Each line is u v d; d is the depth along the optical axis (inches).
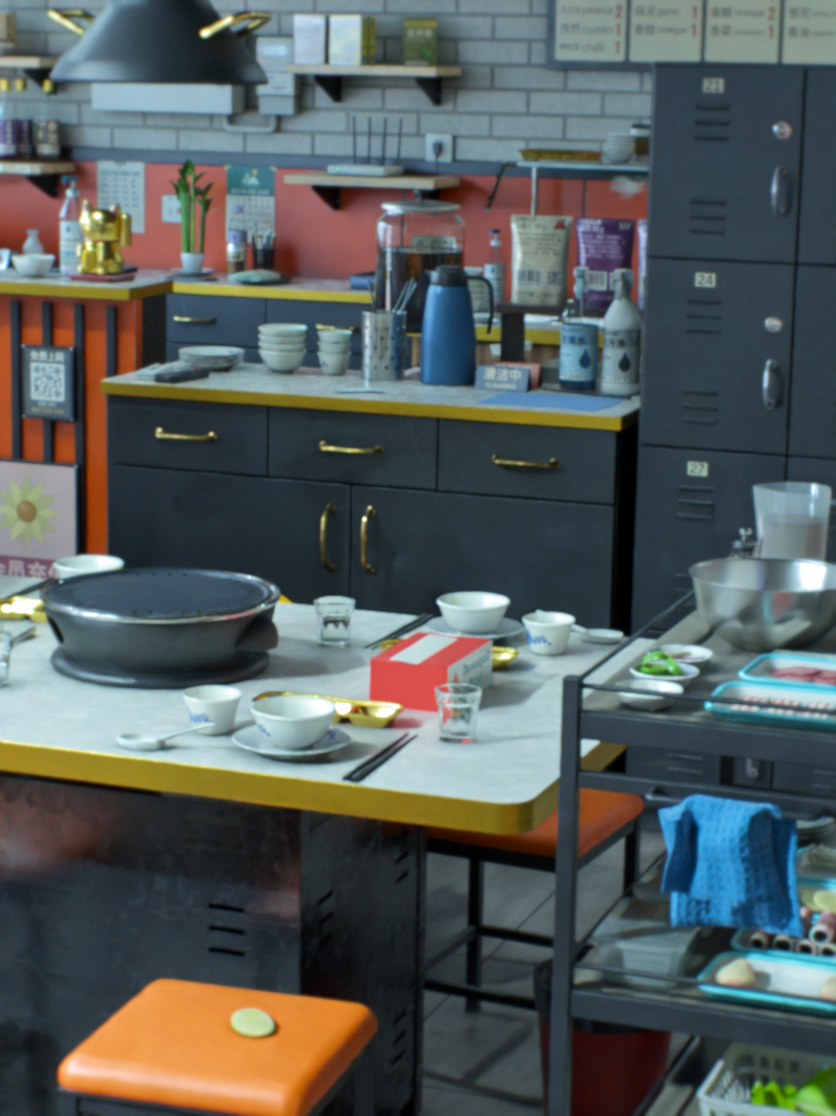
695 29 302.05
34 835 140.20
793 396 202.77
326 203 320.17
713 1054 146.35
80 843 139.25
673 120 202.22
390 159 319.43
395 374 227.04
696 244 203.35
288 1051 121.71
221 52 136.40
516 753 129.29
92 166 334.37
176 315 316.72
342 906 141.28
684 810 116.63
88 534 241.58
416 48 311.28
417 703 137.24
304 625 156.96
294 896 134.97
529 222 228.34
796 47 298.24
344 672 145.36
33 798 139.80
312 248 325.46
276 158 324.83
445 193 317.84
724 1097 140.47
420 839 152.32
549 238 227.72
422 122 317.25
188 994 128.66
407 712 136.87
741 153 200.78
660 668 125.59
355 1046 124.92
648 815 215.59
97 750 128.39
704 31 301.72
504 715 136.63
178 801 136.61
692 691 124.84
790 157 199.47
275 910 135.70
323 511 218.61
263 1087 118.22
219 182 328.39
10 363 241.27
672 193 203.30
